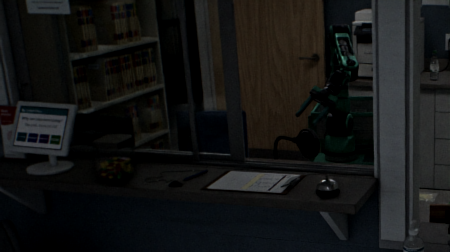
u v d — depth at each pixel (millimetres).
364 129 4057
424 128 5512
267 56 6073
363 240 2867
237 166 2920
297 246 2943
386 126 2677
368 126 4050
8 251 2863
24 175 2825
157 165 2945
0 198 3203
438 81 5440
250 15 5991
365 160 3941
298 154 6298
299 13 5890
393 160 2714
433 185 5646
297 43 5976
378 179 2768
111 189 2698
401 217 2783
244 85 6206
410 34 2560
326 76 6164
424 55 5917
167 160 2984
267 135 6309
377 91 2656
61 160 3019
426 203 3412
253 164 2933
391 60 2593
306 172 2846
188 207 3000
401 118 2654
